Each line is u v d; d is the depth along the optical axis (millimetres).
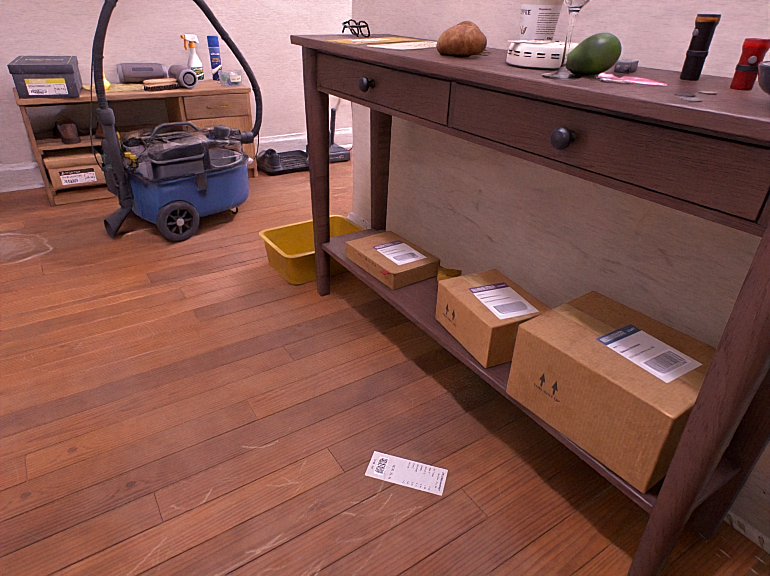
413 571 931
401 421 1254
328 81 1353
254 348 1492
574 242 1220
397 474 1115
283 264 1807
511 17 1212
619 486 876
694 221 979
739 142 600
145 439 1182
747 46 692
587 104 701
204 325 1587
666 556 850
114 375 1372
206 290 1772
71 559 934
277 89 3078
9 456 1132
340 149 3161
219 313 1648
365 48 1116
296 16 2961
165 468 1113
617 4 999
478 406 1309
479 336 1116
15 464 1114
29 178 2575
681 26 915
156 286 1786
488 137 922
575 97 714
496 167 1371
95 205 2420
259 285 1813
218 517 1013
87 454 1141
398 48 1118
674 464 764
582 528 1017
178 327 1574
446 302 1221
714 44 880
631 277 1118
